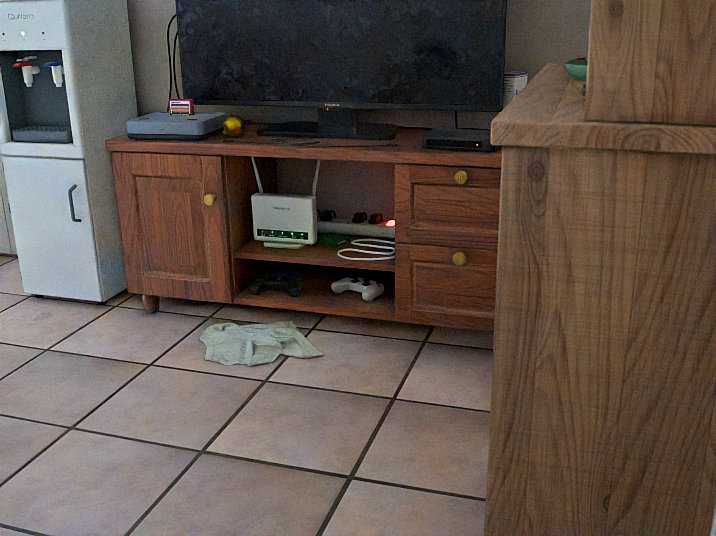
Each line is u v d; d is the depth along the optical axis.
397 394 1.865
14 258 2.919
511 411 0.829
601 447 0.810
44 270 2.434
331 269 2.440
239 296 2.230
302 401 1.836
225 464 1.588
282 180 2.496
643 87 0.685
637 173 0.710
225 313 2.364
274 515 1.426
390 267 2.054
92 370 2.007
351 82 2.130
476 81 2.026
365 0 2.045
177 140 2.128
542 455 0.834
